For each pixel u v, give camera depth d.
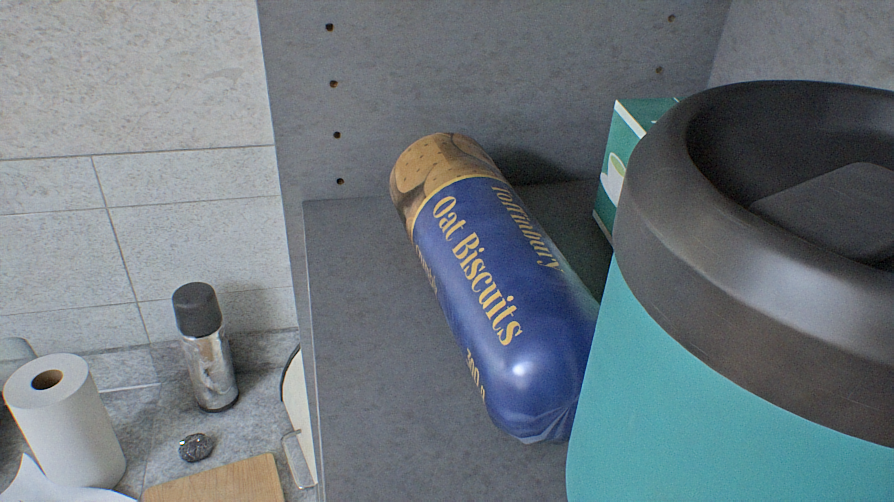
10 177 1.006
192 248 1.147
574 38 0.394
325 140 0.398
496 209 0.305
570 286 0.265
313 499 1.108
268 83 0.370
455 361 0.310
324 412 0.283
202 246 1.149
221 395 1.219
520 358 0.241
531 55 0.395
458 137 0.365
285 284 1.235
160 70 0.968
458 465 0.264
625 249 0.113
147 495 1.081
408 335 0.323
